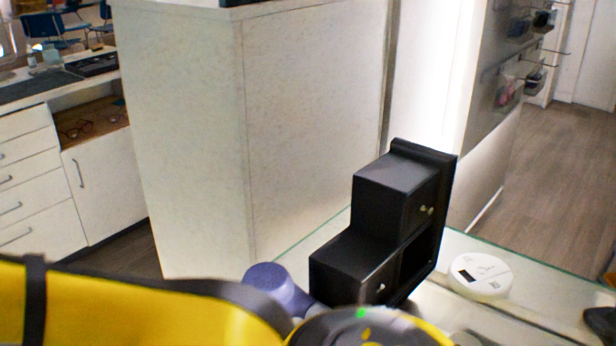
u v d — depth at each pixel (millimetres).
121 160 2044
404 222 641
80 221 1979
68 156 1821
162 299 270
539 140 3377
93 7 6058
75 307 251
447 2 1157
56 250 1914
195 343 237
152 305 267
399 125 1176
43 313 243
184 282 285
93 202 1996
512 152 3185
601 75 3903
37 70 1887
